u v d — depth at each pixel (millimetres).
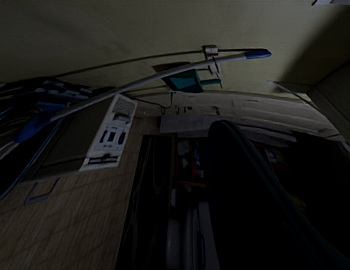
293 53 475
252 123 1689
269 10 335
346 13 334
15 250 802
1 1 343
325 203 2001
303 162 2139
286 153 2480
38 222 860
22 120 573
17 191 792
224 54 531
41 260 881
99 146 682
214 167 53
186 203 2389
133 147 1484
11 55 519
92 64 615
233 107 1063
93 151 657
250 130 1666
